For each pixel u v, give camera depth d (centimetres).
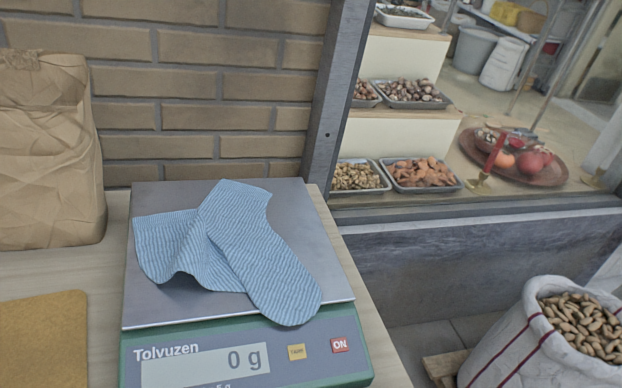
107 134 78.9
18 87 52.4
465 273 143.8
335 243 66.9
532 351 104.0
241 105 82.7
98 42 68.9
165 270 48.2
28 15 64.0
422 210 123.3
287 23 75.3
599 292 112.4
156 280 47.4
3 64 50.3
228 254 51.2
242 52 76.3
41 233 54.9
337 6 72.3
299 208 62.5
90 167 52.8
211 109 81.5
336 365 46.4
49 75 52.5
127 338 43.1
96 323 49.3
